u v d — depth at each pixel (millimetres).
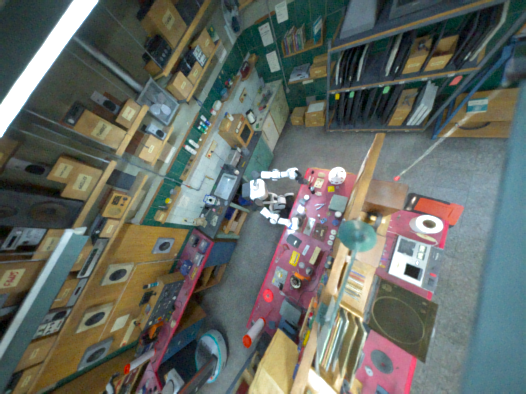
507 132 1610
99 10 1140
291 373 879
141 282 2051
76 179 1127
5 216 918
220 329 2571
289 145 3126
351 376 752
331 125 2700
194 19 1405
